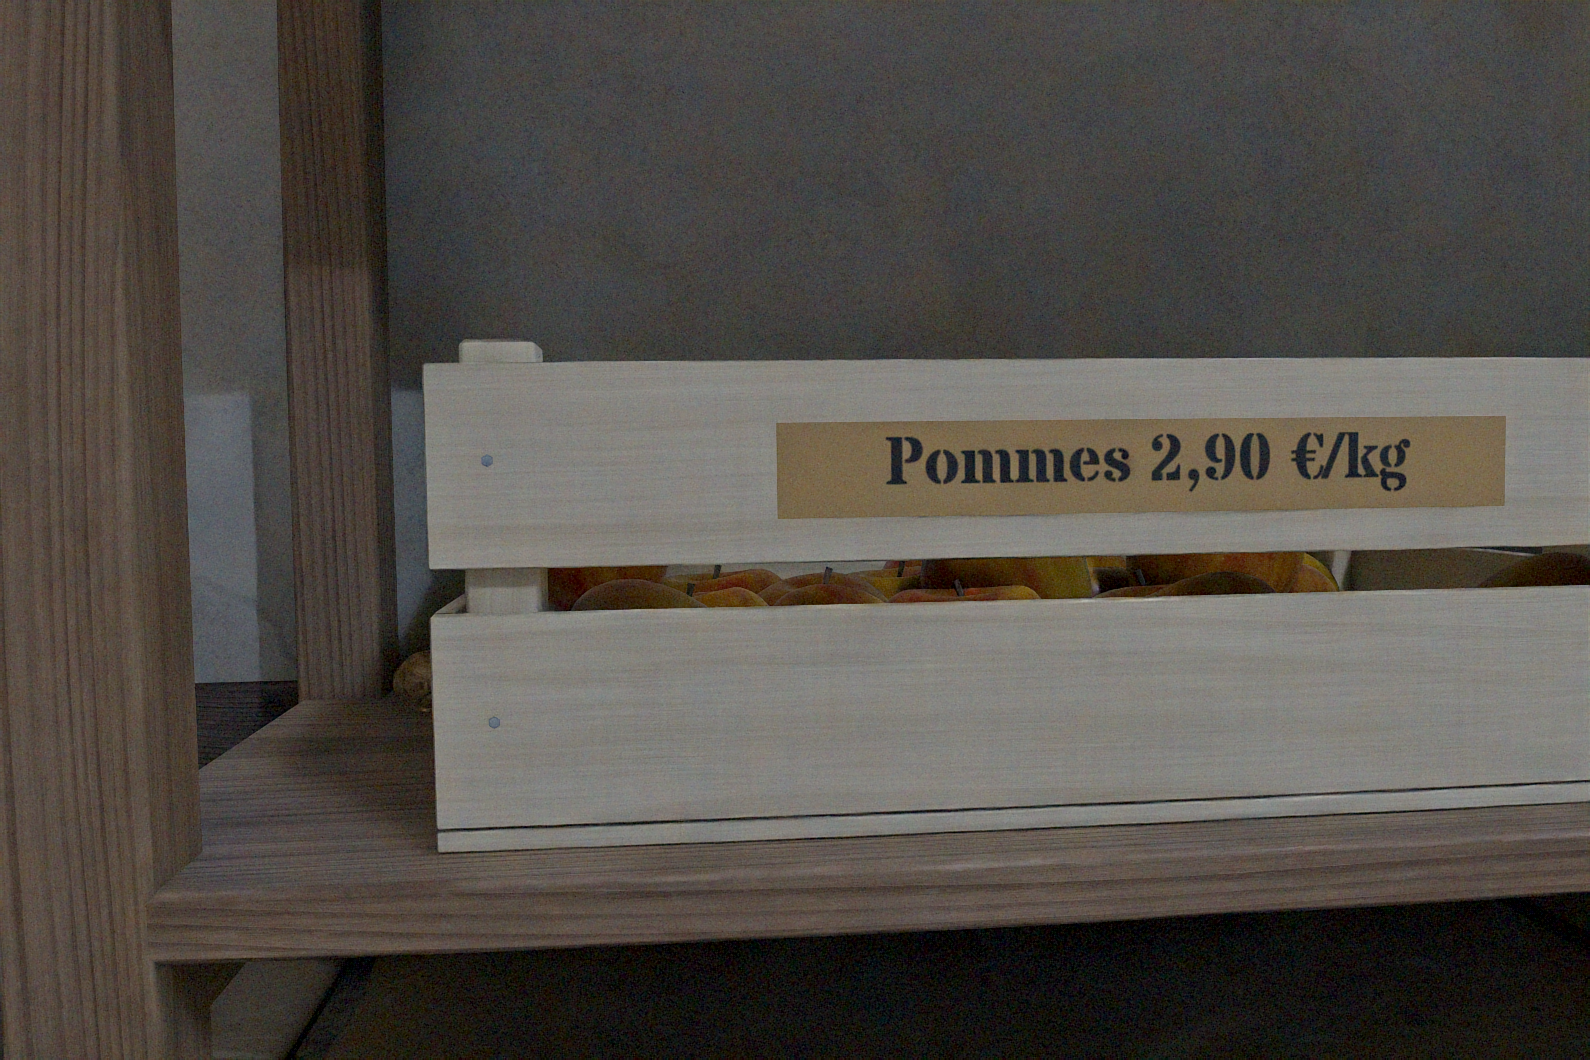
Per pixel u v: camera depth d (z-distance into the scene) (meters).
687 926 0.380
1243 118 0.770
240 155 0.717
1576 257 0.795
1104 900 0.392
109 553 0.357
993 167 0.757
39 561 0.356
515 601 0.405
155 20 0.378
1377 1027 0.583
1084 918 0.392
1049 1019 0.598
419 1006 0.623
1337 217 0.779
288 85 0.655
